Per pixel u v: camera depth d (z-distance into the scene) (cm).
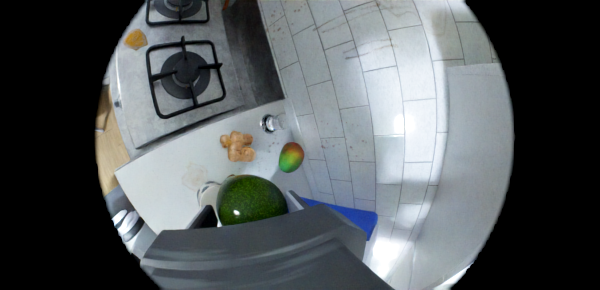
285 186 53.3
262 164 45.0
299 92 48.3
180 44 23.4
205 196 27.8
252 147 42.1
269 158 47.6
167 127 23.8
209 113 33.7
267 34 44.3
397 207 43.6
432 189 33.0
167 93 23.3
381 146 39.5
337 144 48.5
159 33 17.6
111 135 33.1
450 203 20.2
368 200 50.5
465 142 16.5
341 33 31.7
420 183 35.2
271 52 46.7
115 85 14.6
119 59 10.1
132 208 34.3
